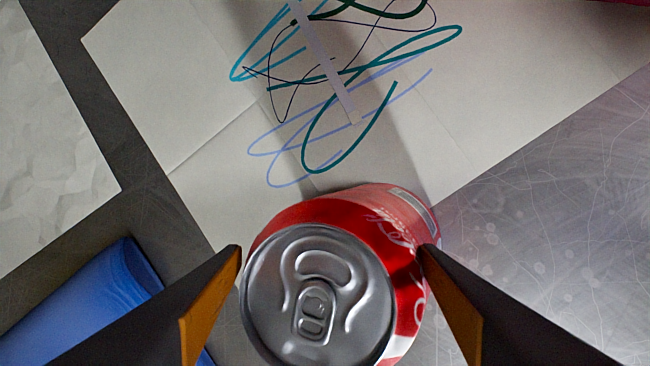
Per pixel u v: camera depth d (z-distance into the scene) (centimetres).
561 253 23.7
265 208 28.2
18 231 33.7
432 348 25.8
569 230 23.6
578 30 23.1
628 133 22.7
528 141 23.9
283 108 27.6
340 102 26.6
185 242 29.9
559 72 23.4
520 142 24.0
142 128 30.4
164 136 29.9
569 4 23.1
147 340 9.0
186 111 29.4
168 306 10.8
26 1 32.6
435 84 25.1
